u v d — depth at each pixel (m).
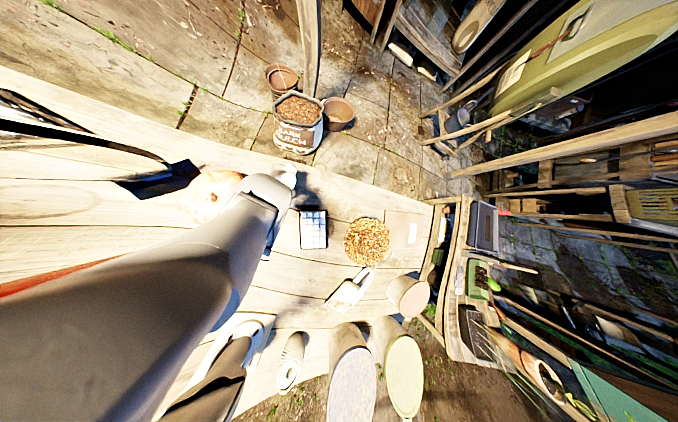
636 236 1.856
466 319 0.810
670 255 2.840
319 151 1.282
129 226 0.328
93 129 0.333
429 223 0.604
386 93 1.600
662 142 1.573
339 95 1.394
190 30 1.056
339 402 0.323
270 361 0.379
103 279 0.051
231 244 0.083
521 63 0.933
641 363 1.997
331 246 0.473
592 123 2.429
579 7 0.872
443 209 1.336
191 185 0.291
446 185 1.753
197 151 0.367
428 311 1.532
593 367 0.976
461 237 0.920
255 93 1.136
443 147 1.405
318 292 0.444
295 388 1.039
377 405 1.239
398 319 0.526
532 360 0.808
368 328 0.481
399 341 0.389
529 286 2.081
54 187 0.316
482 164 1.214
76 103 0.335
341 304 0.450
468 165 2.038
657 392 1.030
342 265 0.480
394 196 0.556
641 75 2.430
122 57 0.947
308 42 0.574
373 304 0.497
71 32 0.921
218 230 0.085
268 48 1.210
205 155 0.372
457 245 0.911
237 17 1.152
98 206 0.321
